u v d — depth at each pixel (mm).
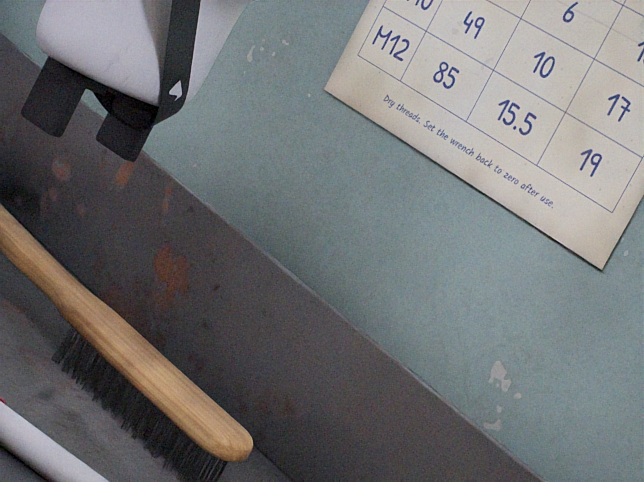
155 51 524
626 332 738
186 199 881
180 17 514
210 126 924
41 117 533
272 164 890
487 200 797
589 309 752
